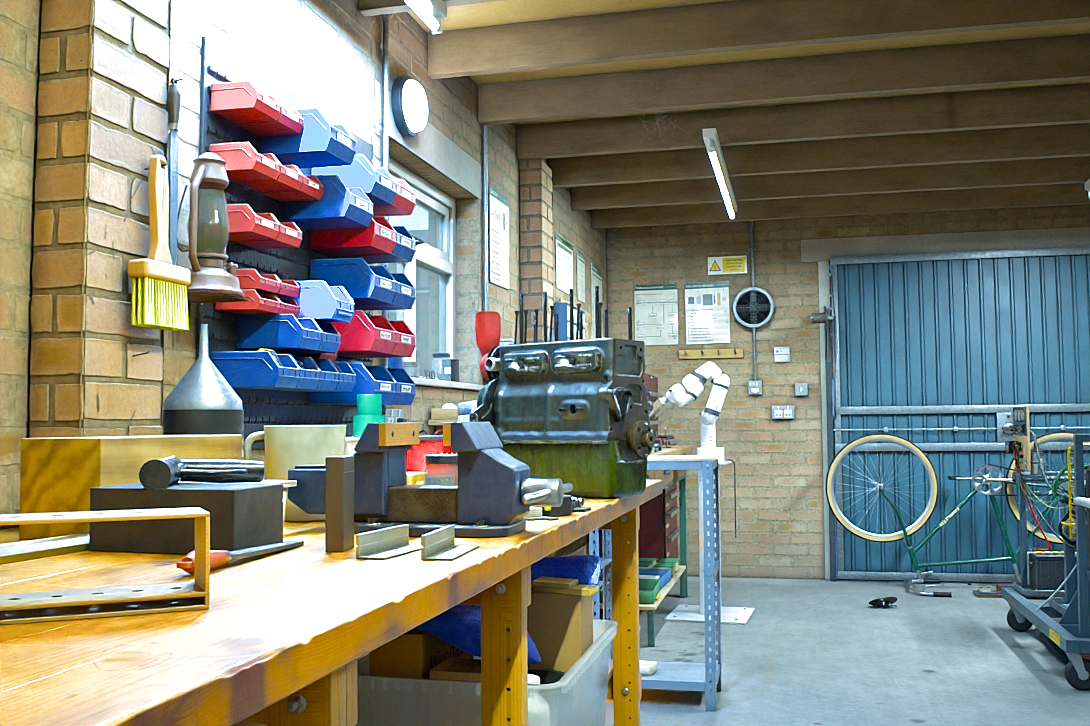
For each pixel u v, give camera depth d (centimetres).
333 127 241.2
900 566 646.8
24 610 88.5
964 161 489.2
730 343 682.4
